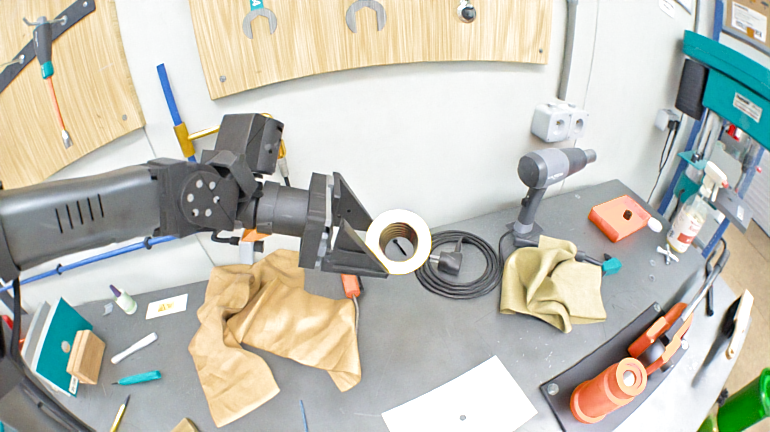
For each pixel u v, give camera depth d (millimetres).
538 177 477
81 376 287
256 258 618
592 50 496
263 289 498
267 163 281
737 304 287
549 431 287
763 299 800
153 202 169
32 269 378
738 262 1198
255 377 384
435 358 410
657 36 488
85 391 291
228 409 334
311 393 372
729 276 1142
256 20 319
